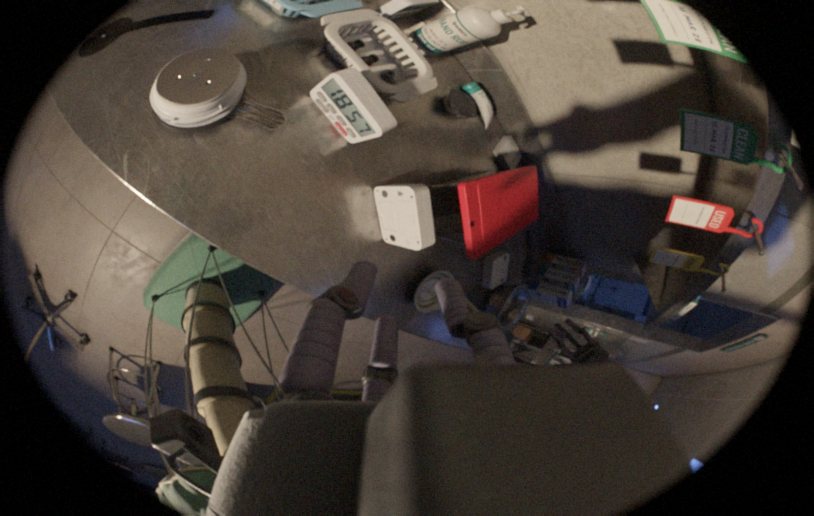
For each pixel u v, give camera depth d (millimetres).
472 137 415
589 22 133
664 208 374
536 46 240
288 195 251
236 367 387
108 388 376
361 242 328
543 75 297
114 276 545
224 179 201
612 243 618
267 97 197
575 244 753
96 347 413
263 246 247
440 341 525
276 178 237
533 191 433
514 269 669
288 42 175
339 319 75
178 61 81
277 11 133
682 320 2215
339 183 286
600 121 319
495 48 285
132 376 541
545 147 470
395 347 122
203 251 695
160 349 697
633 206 445
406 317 425
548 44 224
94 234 456
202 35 103
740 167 88
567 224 685
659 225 424
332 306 79
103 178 440
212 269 728
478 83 380
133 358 575
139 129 120
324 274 304
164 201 165
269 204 240
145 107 113
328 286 312
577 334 1603
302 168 252
